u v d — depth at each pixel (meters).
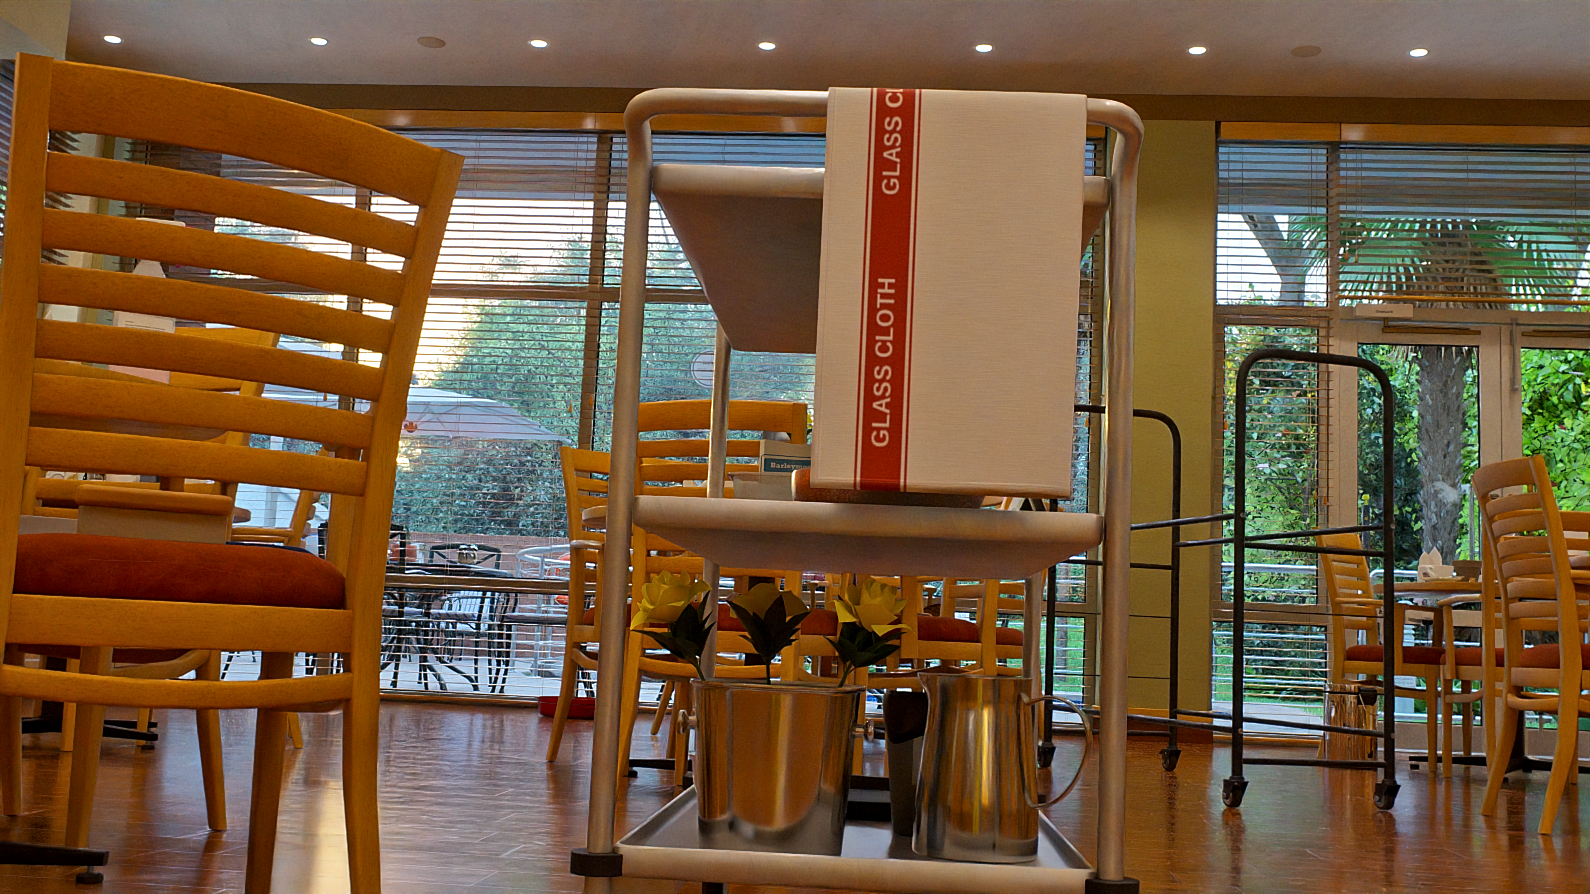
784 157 8.708
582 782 4.101
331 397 14.826
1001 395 1.396
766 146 7.880
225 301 1.686
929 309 1.418
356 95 7.997
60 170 1.601
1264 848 3.343
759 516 1.481
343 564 2.048
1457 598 5.588
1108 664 1.448
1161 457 7.405
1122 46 7.048
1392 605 4.381
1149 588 7.332
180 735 5.039
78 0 7.066
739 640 3.711
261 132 1.673
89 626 1.627
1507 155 7.551
